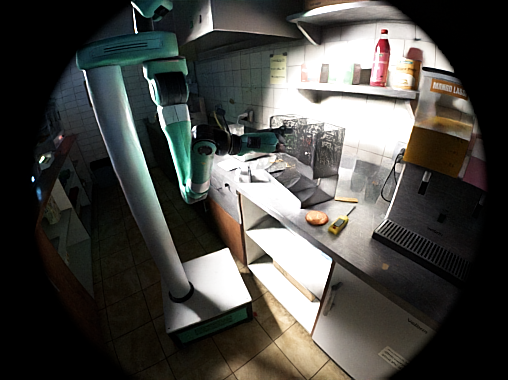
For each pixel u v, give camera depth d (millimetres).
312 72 1030
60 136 2326
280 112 1542
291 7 1019
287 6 1003
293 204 934
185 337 1069
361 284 661
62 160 1684
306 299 1313
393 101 898
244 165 1353
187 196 820
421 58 727
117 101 605
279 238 1326
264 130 617
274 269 1538
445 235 600
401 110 884
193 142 526
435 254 623
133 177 730
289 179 1138
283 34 1066
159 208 874
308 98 1196
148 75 619
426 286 531
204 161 588
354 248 687
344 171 1222
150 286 1544
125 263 1745
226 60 1864
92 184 3006
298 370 1033
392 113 922
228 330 1255
